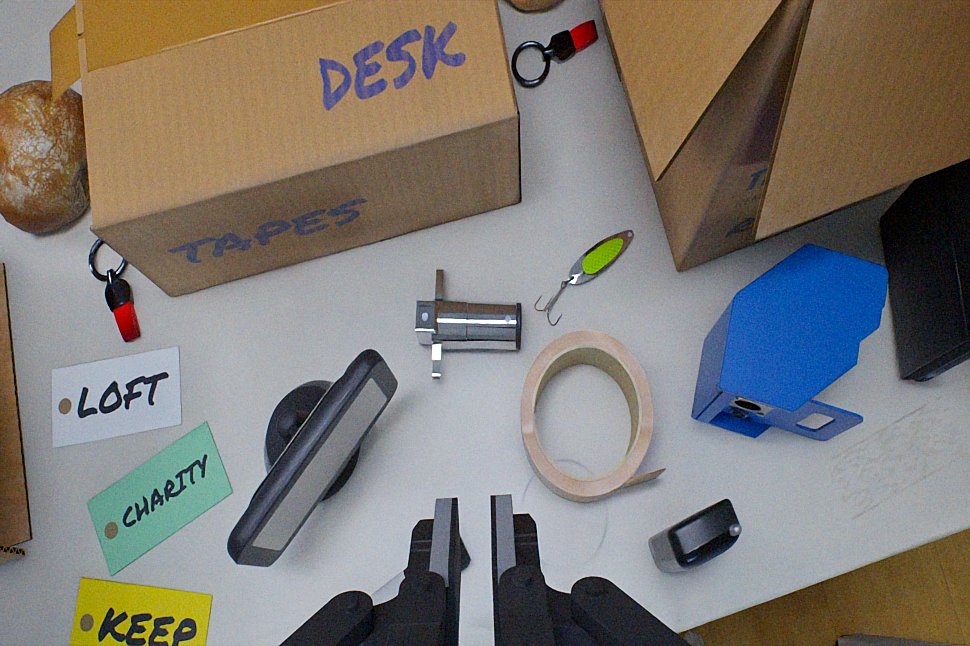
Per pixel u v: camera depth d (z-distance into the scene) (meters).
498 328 0.641
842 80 0.408
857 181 0.483
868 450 0.643
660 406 0.655
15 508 0.652
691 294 0.672
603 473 0.646
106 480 0.658
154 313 0.683
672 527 0.537
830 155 0.454
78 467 0.661
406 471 0.651
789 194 0.470
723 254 0.671
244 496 0.652
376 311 0.677
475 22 0.577
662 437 0.650
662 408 0.654
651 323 0.668
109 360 0.675
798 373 0.555
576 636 0.206
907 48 0.405
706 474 0.643
